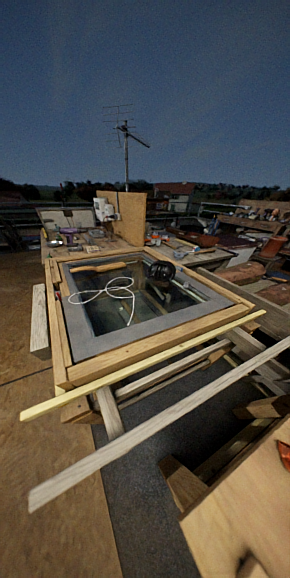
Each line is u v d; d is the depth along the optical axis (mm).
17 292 1994
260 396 1046
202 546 240
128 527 628
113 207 1649
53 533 609
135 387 537
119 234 1801
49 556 571
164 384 918
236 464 322
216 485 295
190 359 632
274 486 291
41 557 569
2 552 575
